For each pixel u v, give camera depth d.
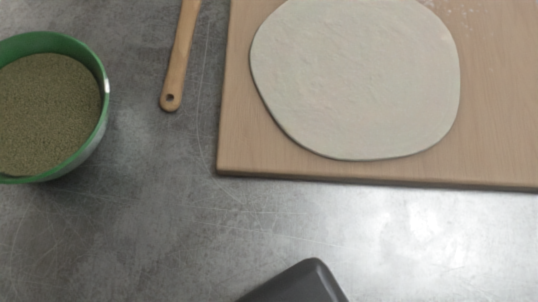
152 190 0.336
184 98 0.365
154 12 0.398
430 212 0.331
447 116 0.335
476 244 0.322
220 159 0.327
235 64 0.358
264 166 0.325
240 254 0.318
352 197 0.335
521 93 0.350
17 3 0.401
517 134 0.337
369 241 0.323
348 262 0.317
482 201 0.335
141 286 0.309
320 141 0.326
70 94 0.328
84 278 0.311
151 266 0.315
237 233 0.324
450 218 0.330
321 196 0.335
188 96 0.366
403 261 0.318
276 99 0.339
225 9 0.400
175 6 0.400
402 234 0.325
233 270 0.314
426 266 0.316
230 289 0.309
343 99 0.338
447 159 0.328
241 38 0.367
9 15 0.396
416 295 0.309
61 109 0.323
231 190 0.336
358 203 0.333
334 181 0.340
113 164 0.343
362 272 0.314
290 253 0.319
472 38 0.369
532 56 0.364
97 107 0.324
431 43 0.359
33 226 0.324
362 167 0.325
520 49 0.366
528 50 0.366
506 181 0.322
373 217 0.329
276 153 0.329
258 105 0.344
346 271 0.315
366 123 0.331
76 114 0.322
